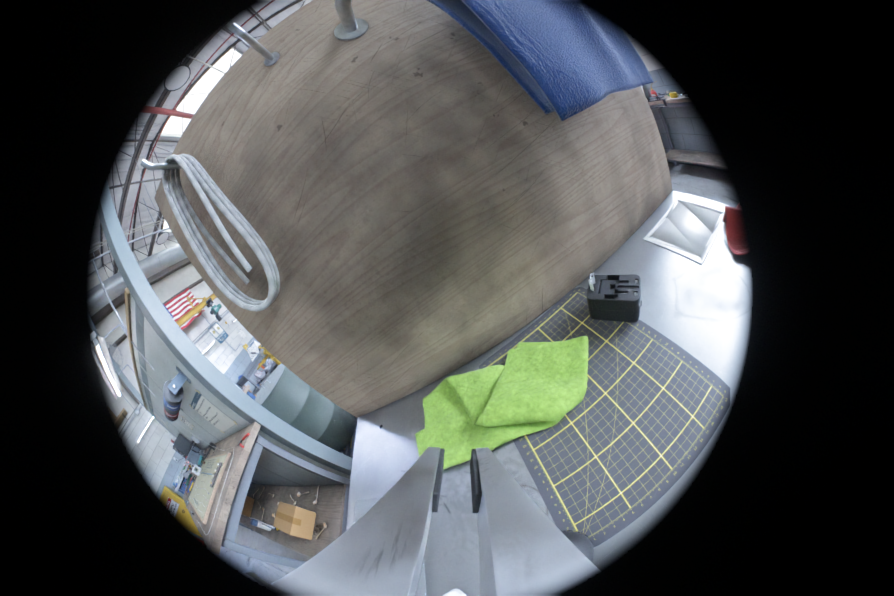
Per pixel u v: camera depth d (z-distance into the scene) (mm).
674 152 889
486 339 324
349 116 182
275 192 209
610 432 125
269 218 222
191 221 175
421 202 234
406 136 199
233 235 223
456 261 267
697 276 124
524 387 223
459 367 345
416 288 279
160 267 2526
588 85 93
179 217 155
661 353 130
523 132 198
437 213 241
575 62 84
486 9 66
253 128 166
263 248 215
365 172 214
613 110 166
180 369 610
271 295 224
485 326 313
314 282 265
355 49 138
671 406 88
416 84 170
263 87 141
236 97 136
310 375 335
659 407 99
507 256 268
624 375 154
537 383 220
